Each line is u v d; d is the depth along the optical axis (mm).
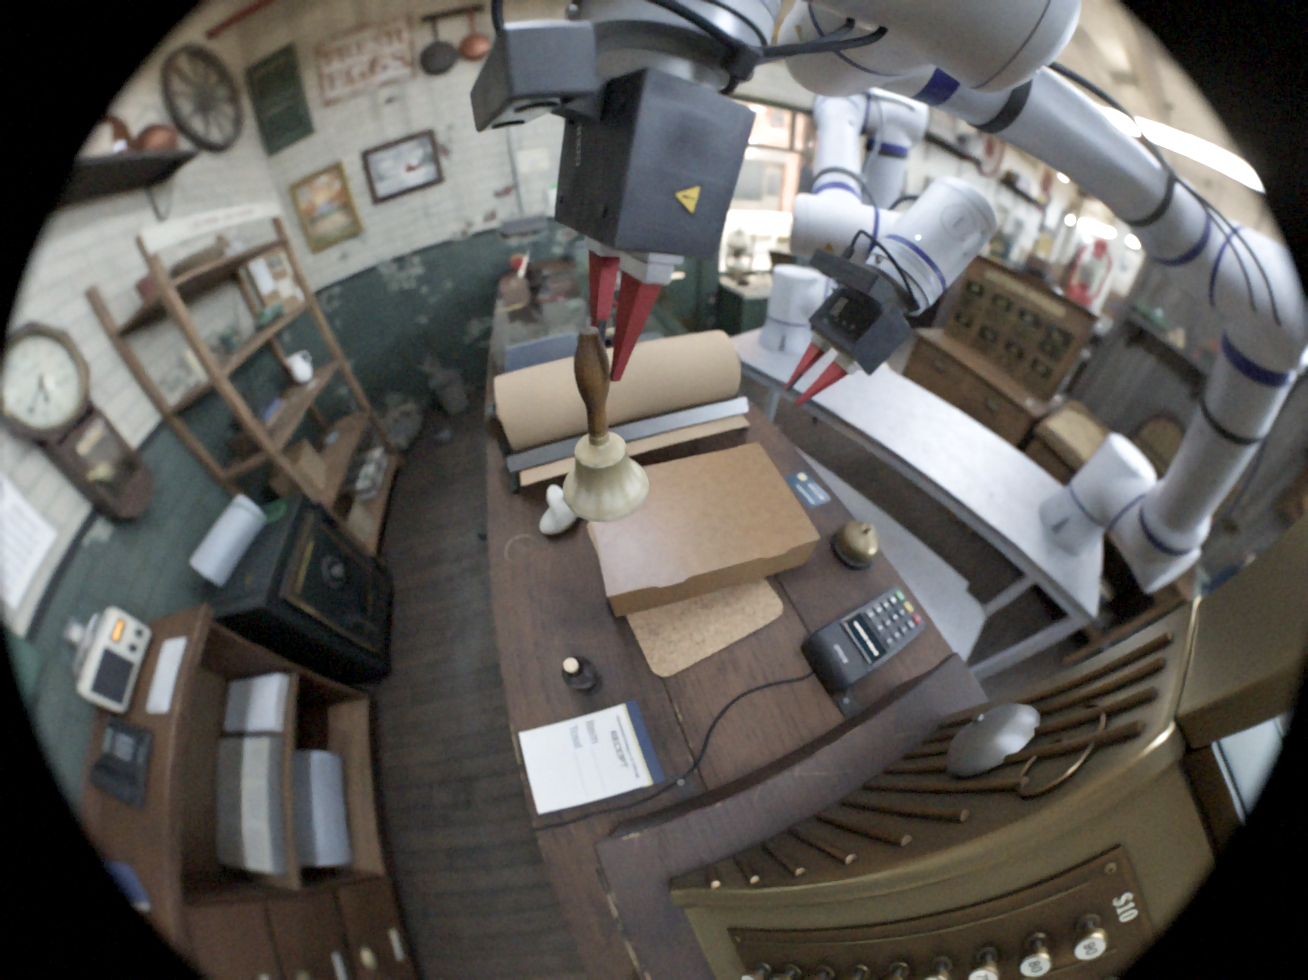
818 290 957
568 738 367
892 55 88
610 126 106
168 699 266
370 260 1650
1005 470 749
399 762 940
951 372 1435
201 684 502
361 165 1199
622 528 502
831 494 634
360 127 1026
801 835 177
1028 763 91
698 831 215
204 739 421
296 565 814
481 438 2236
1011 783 87
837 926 94
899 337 346
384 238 1598
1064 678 133
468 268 1998
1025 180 2133
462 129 1322
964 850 74
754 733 375
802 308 1011
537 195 1817
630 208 122
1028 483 713
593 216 139
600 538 490
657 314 1138
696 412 679
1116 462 405
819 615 477
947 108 137
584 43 57
